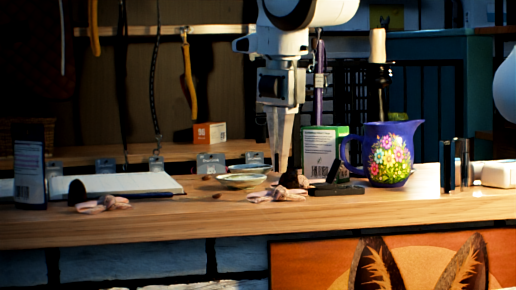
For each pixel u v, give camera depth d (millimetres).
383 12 9810
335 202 1888
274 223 1841
